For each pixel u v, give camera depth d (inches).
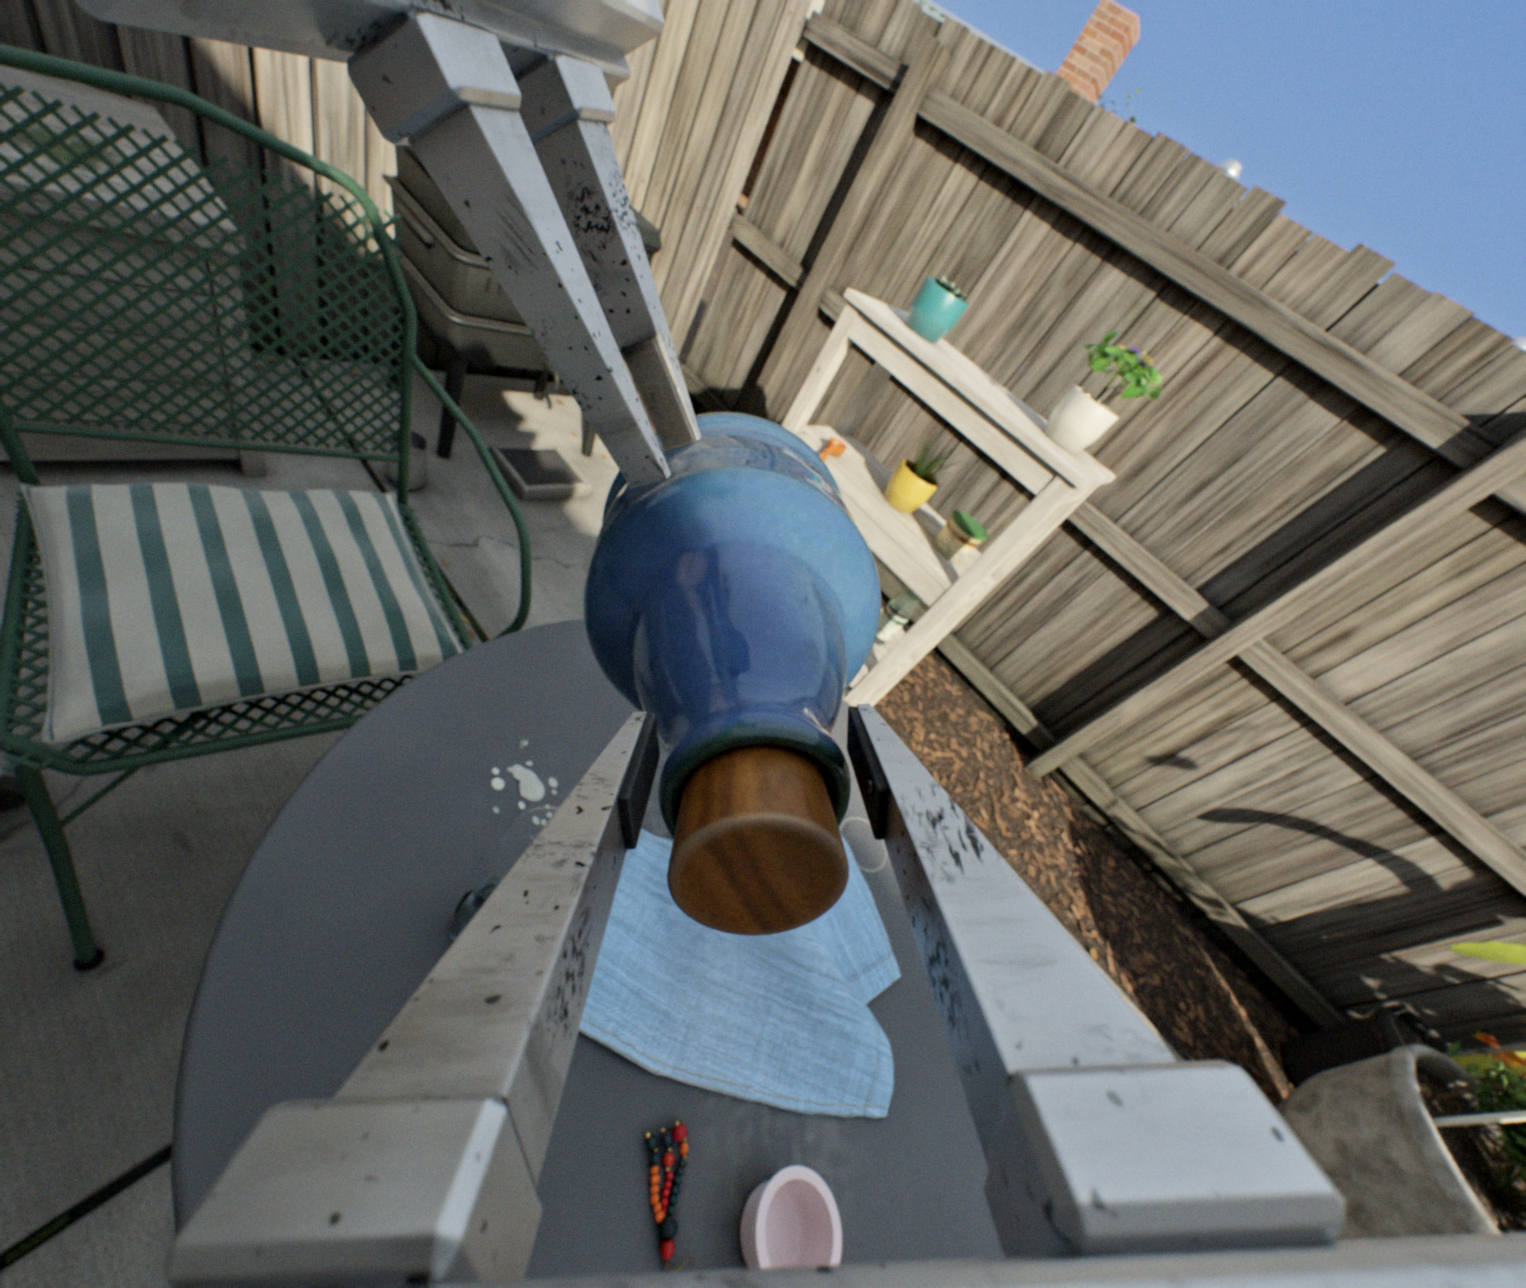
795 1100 15.61
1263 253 56.93
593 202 5.72
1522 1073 54.43
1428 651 57.11
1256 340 58.93
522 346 63.56
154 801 34.73
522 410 82.57
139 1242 24.82
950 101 69.04
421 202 54.98
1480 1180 46.44
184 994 30.16
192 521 26.28
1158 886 79.74
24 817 31.67
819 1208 13.52
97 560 23.60
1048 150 65.62
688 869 4.21
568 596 62.48
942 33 68.91
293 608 25.81
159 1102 27.50
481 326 58.42
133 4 3.05
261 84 51.14
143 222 37.19
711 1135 14.34
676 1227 12.62
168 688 21.96
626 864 17.72
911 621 93.30
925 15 69.64
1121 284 64.65
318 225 27.59
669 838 19.14
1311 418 57.97
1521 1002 59.73
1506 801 56.46
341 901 13.93
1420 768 59.22
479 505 65.30
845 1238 14.25
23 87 39.37
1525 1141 43.65
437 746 17.51
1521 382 49.26
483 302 57.44
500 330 60.06
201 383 45.98
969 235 73.03
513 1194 2.05
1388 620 58.36
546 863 3.25
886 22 72.50
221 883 33.72
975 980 2.48
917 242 77.12
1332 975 69.58
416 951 13.98
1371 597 58.70
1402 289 51.95
